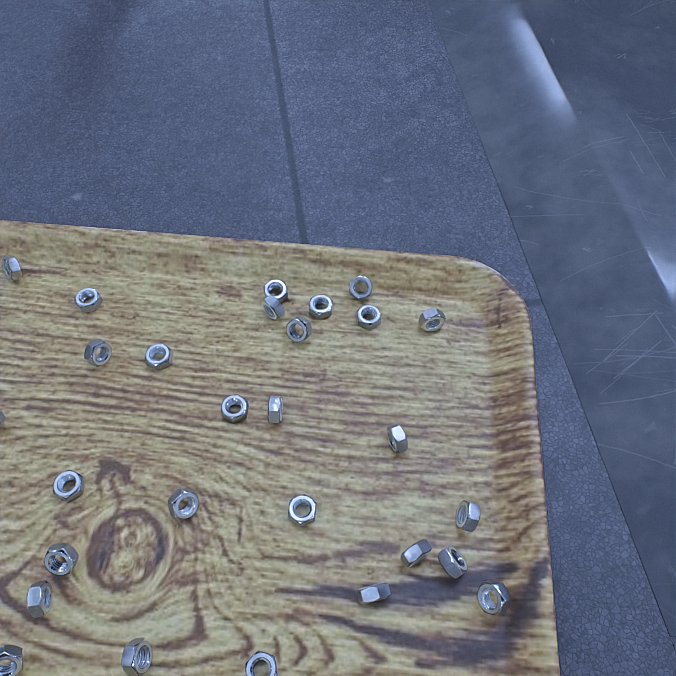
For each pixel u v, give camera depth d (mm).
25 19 608
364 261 446
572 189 479
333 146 526
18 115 539
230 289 446
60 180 502
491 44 575
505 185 504
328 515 366
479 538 361
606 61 542
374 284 447
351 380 411
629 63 541
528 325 417
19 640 330
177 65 577
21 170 507
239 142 527
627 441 389
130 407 399
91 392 404
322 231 480
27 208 486
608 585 353
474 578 350
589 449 394
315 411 399
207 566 351
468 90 562
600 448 393
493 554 356
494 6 595
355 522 364
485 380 413
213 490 372
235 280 450
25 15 611
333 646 331
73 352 418
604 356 417
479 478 379
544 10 578
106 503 368
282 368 415
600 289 437
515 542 353
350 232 480
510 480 372
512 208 492
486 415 400
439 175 511
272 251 447
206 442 388
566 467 387
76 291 443
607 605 347
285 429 393
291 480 376
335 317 436
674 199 462
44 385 406
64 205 489
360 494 373
